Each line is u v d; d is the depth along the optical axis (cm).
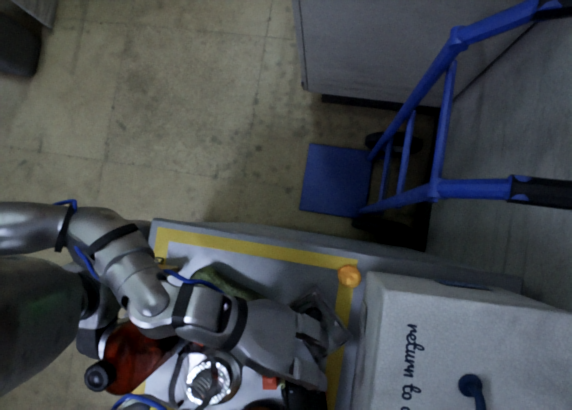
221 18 154.6
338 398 60.0
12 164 161.7
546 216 63.1
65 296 61.5
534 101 72.7
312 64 114.8
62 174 159.0
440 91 119.6
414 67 105.8
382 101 137.4
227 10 154.5
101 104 158.5
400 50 97.3
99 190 156.9
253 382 61.5
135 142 156.2
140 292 40.8
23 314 51.0
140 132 156.1
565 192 38.0
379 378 42.2
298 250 61.6
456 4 74.1
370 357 46.6
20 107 162.5
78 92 159.8
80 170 158.2
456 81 110.1
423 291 44.2
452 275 59.0
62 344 62.2
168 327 40.8
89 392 153.9
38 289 54.8
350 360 60.1
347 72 116.6
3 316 47.7
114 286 42.6
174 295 41.6
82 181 157.9
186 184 153.2
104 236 44.1
